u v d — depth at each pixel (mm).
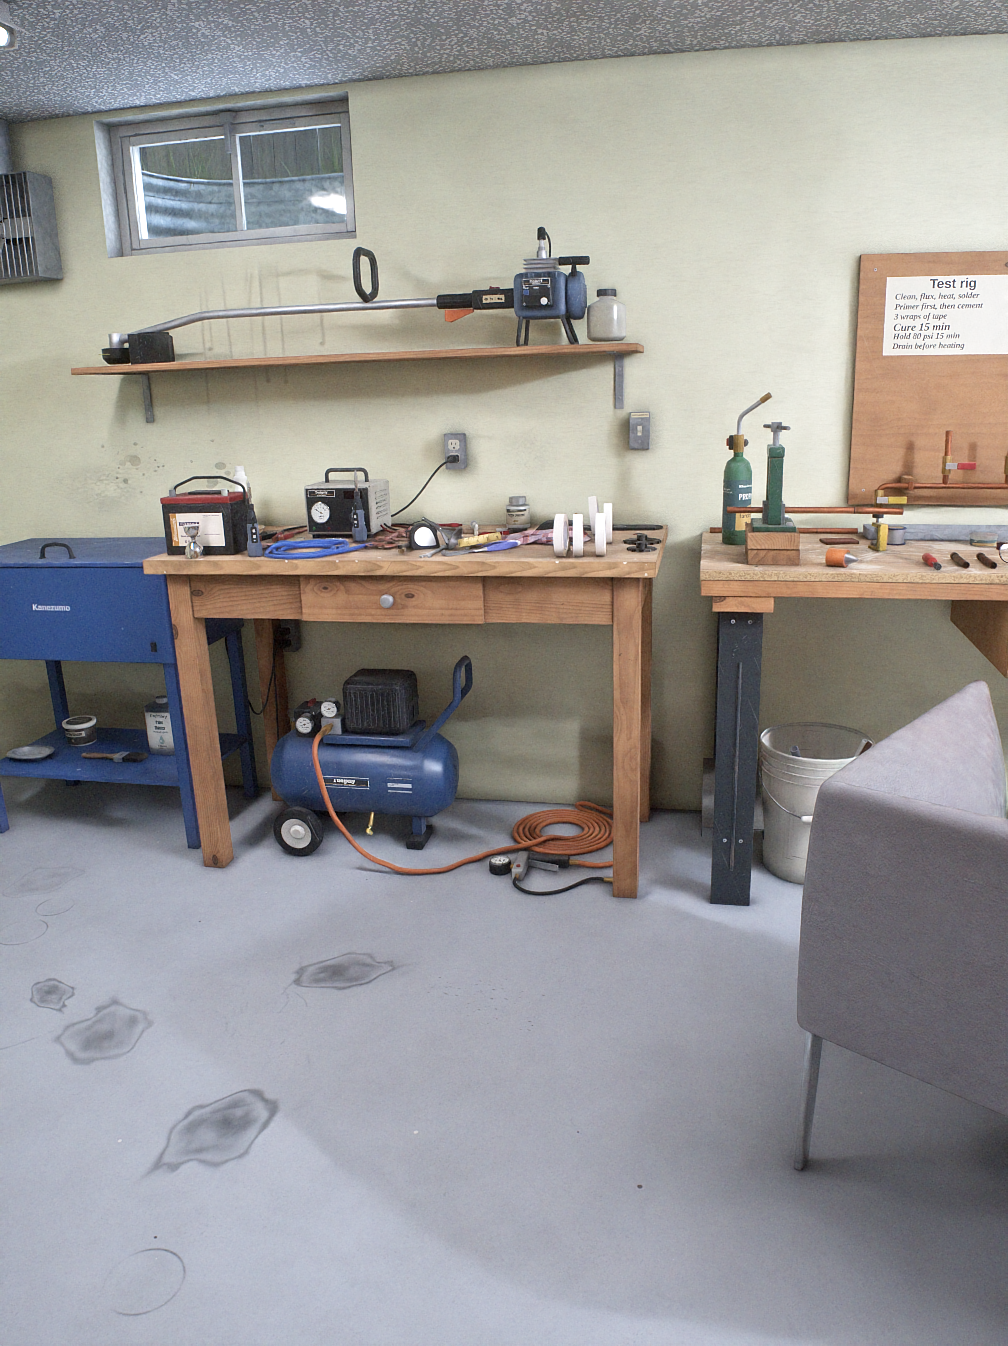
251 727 3343
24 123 2903
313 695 3262
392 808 2831
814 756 2794
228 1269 1507
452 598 2442
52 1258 1526
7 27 2005
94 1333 1396
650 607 2849
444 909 2573
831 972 1511
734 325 2688
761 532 2313
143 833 3063
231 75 2580
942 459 2592
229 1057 2012
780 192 2570
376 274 2749
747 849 2494
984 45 2378
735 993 2177
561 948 2378
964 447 2642
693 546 2883
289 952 2392
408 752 2797
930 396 2623
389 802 2814
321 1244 1553
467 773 3234
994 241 2503
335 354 2640
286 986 2254
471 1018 2122
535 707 3122
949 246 2527
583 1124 1802
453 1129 1799
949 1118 1773
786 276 2627
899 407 2646
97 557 2799
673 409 2784
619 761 2494
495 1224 1585
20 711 3513
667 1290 1452
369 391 2937
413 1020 2120
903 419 2653
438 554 2479
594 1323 1402
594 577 2378
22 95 2635
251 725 3341
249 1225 1591
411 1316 1422
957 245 2523
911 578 2194
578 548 2341
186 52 2380
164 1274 1498
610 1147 1743
